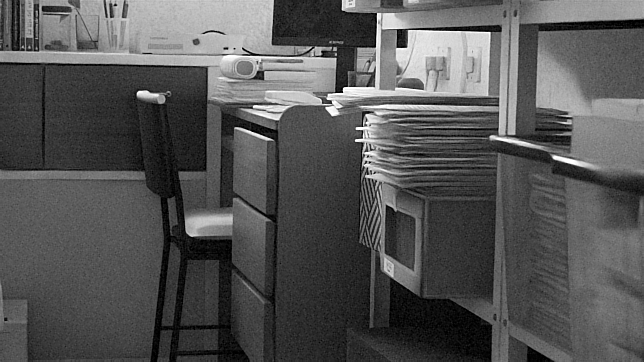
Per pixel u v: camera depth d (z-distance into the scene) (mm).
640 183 1989
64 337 4158
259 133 3709
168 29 4362
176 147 4158
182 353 3783
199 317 4228
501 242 2356
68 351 4163
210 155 4183
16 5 4088
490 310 2417
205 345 4230
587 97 2862
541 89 3113
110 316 4177
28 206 4105
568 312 2080
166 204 4080
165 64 4119
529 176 2237
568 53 2961
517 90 2287
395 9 2786
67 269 4142
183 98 4149
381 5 2744
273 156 3237
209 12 4381
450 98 2870
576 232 2088
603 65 2784
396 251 2742
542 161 2517
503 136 2348
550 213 2153
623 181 2065
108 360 4196
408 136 2481
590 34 2848
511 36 2312
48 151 4090
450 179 2504
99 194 4140
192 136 4164
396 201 2573
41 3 4284
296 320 3273
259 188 3328
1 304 2869
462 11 2575
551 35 3056
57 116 4086
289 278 3261
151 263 4186
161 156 3737
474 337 2964
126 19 4198
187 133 4161
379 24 3157
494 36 3232
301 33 4084
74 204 4129
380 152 2591
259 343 3320
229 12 4393
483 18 2459
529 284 2243
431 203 2441
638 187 1976
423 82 4019
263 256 3271
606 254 1819
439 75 3834
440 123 2476
